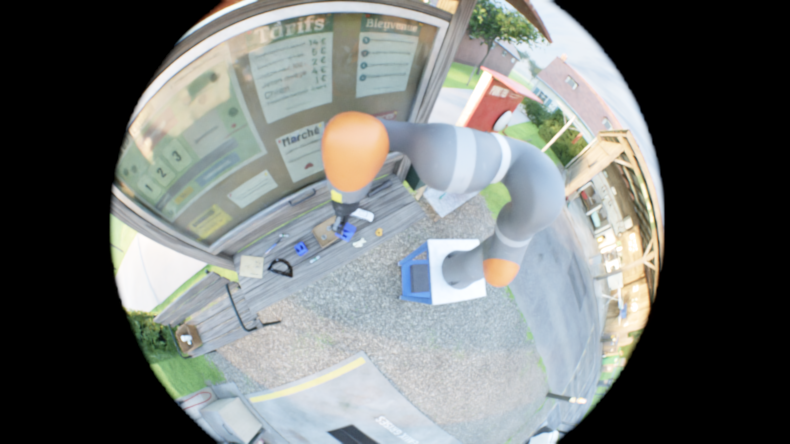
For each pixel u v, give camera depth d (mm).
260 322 917
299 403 927
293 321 1340
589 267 2381
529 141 3857
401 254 1799
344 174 288
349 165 268
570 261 2262
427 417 1033
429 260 932
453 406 1111
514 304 1740
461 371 1336
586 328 1636
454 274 820
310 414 881
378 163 291
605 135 1454
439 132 245
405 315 1552
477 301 1704
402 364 1333
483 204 2277
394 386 1212
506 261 465
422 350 1418
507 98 901
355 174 288
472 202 2249
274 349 1164
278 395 908
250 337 1141
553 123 3680
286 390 971
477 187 272
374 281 1645
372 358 1325
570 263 2241
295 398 949
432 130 253
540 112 5074
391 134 339
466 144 236
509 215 359
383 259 1748
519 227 322
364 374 1234
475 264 712
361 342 1380
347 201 369
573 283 2060
